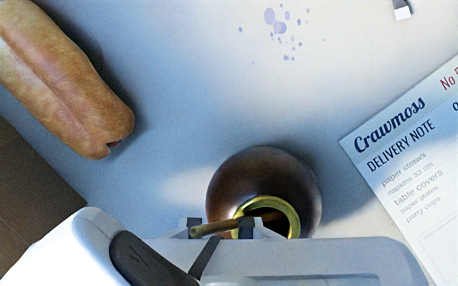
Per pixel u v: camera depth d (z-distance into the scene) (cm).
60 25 35.5
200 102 37.0
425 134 36.5
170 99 37.0
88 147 33.4
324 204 39.3
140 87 36.8
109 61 36.3
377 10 34.0
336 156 37.8
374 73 35.5
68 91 32.0
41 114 33.0
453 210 38.6
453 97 35.4
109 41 35.8
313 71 35.7
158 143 38.3
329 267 20.4
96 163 39.1
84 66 32.7
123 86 36.9
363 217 39.5
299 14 34.4
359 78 35.7
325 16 34.4
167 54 35.9
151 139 38.2
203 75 36.3
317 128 37.2
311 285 19.4
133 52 36.0
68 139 33.6
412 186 38.0
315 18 34.5
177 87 36.7
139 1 34.7
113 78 36.7
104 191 39.9
